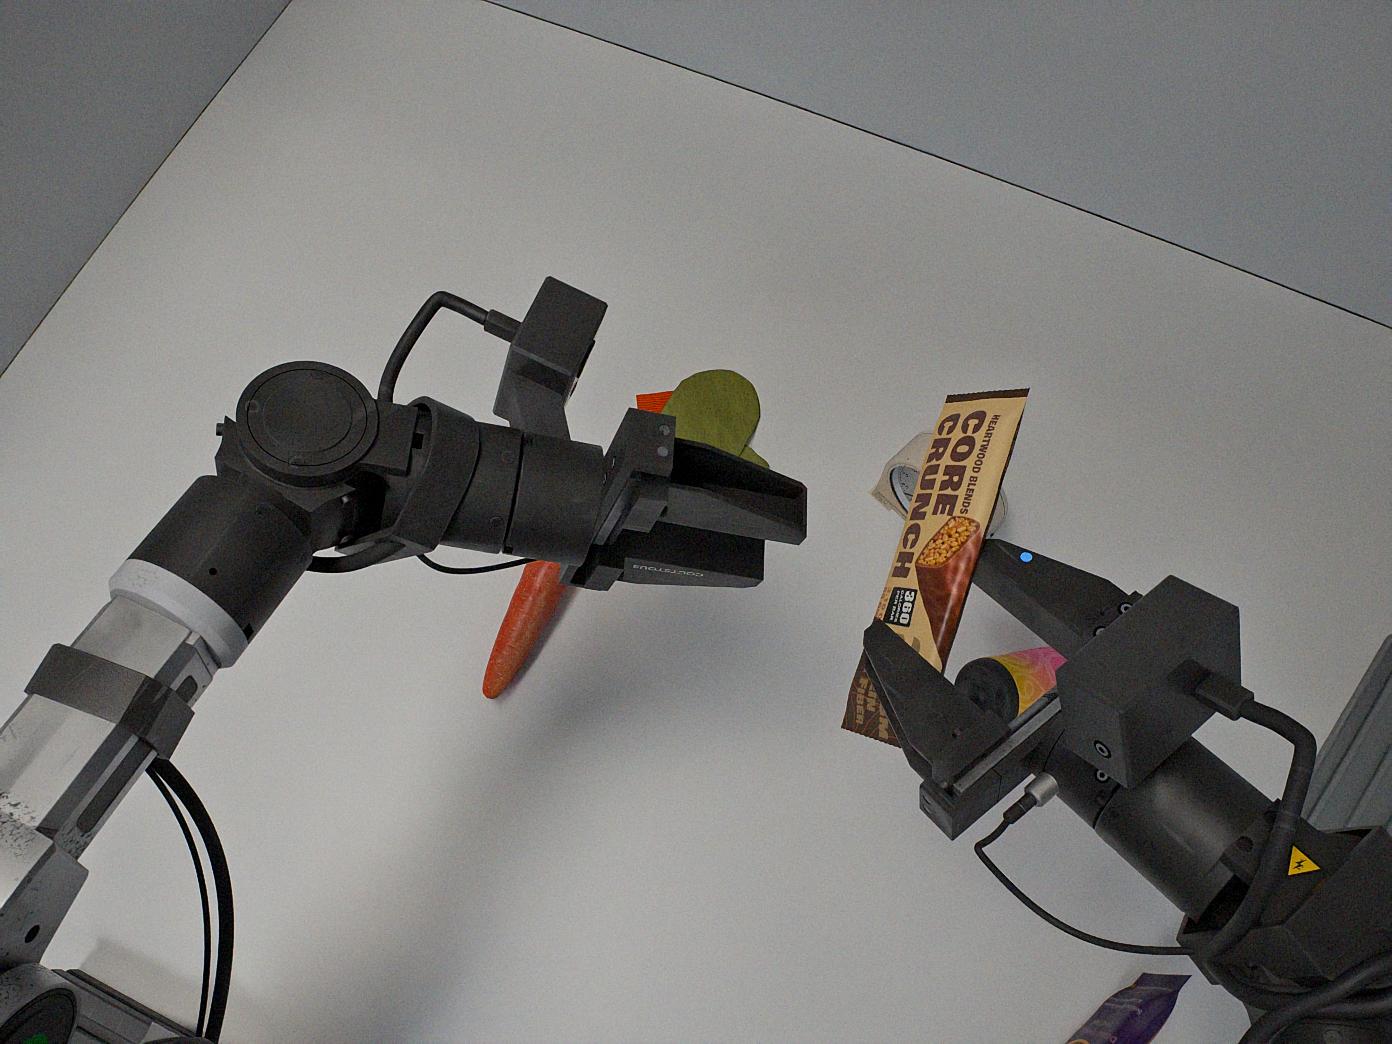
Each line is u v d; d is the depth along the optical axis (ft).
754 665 2.792
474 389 3.068
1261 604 2.881
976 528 1.737
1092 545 2.933
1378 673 2.805
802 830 2.643
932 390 3.097
